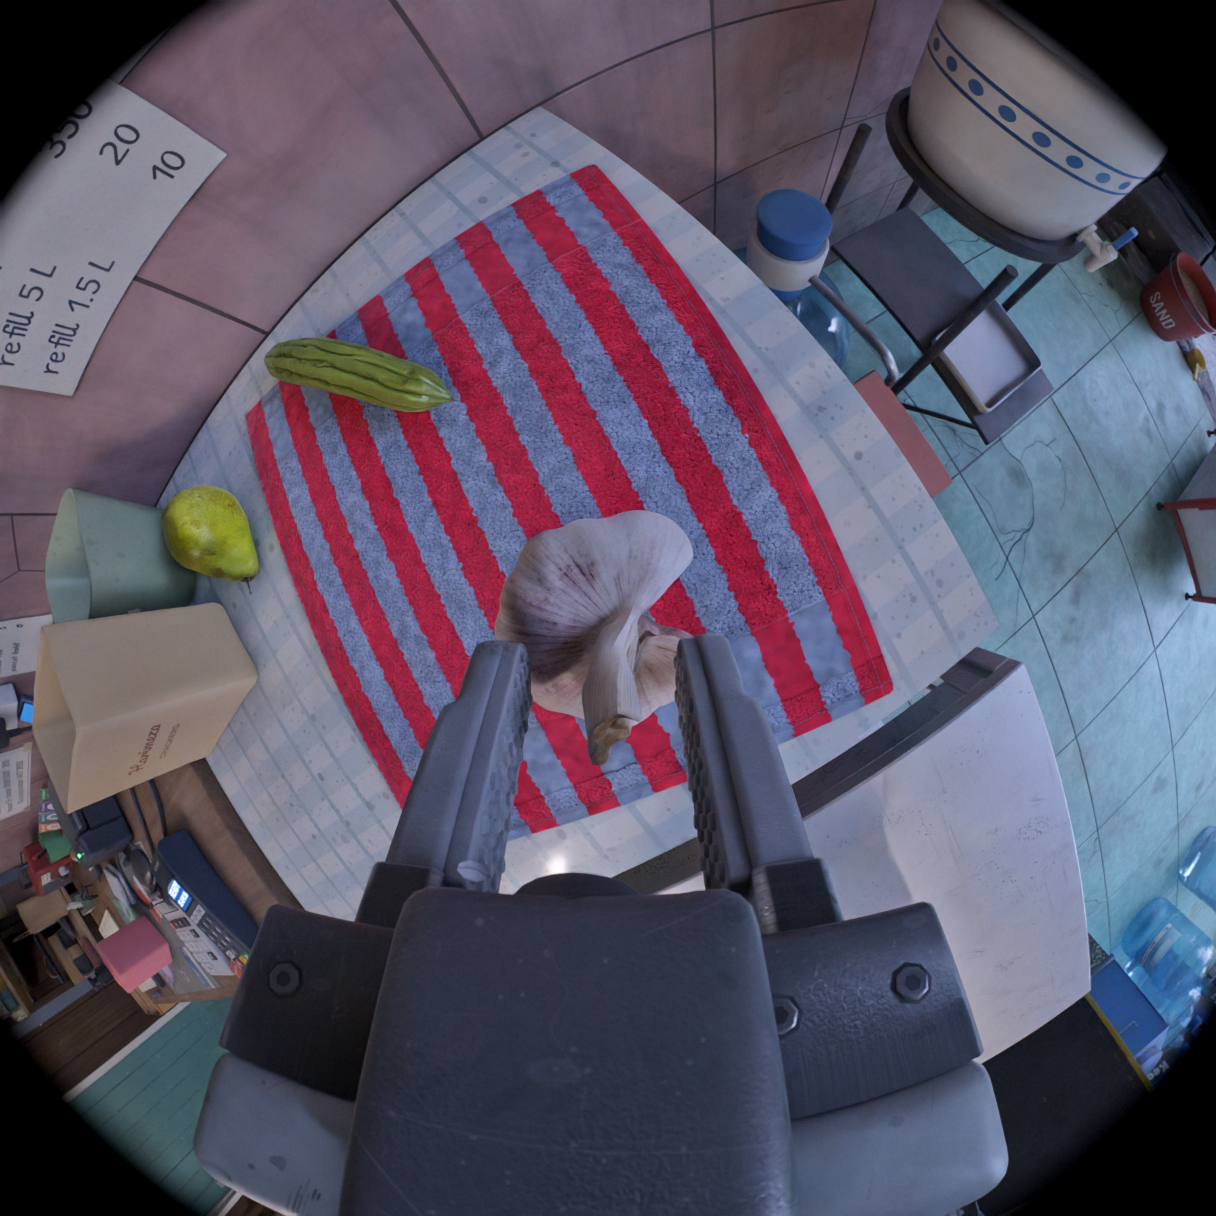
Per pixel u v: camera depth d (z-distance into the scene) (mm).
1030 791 231
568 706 116
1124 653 799
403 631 295
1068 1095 262
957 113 210
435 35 148
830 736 257
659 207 240
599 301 251
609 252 246
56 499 239
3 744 268
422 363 275
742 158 419
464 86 202
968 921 246
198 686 271
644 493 259
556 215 248
